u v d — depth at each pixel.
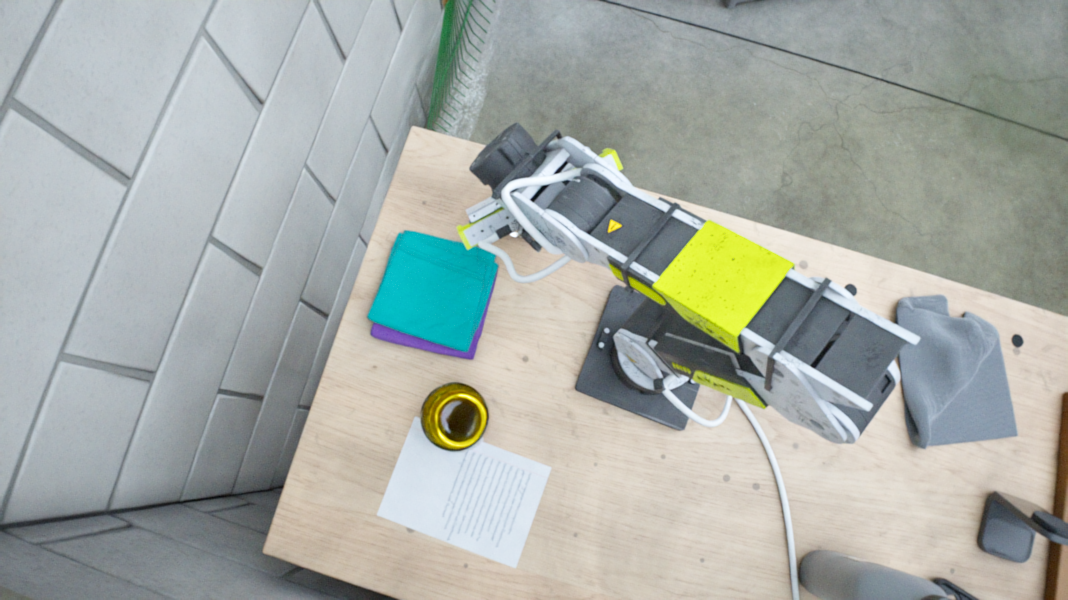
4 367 0.627
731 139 1.859
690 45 1.920
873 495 0.832
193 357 0.990
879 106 1.885
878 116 1.878
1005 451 0.843
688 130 1.864
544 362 0.866
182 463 1.041
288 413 1.451
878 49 1.924
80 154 0.659
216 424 1.126
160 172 0.791
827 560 0.756
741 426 0.850
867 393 0.422
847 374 0.432
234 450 1.225
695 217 0.527
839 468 0.839
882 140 1.863
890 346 0.430
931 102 1.889
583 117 1.870
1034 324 0.879
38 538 0.683
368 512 0.826
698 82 1.895
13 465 0.671
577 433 0.848
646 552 0.818
